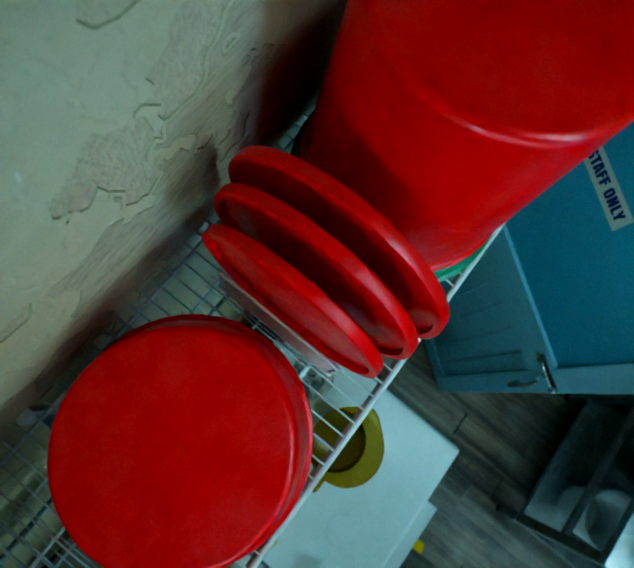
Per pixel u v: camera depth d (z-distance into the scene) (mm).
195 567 562
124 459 575
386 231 481
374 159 527
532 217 1449
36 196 396
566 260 1355
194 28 426
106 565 553
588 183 1206
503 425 2534
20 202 384
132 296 749
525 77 420
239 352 615
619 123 425
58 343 632
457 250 699
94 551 553
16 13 274
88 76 354
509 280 1630
